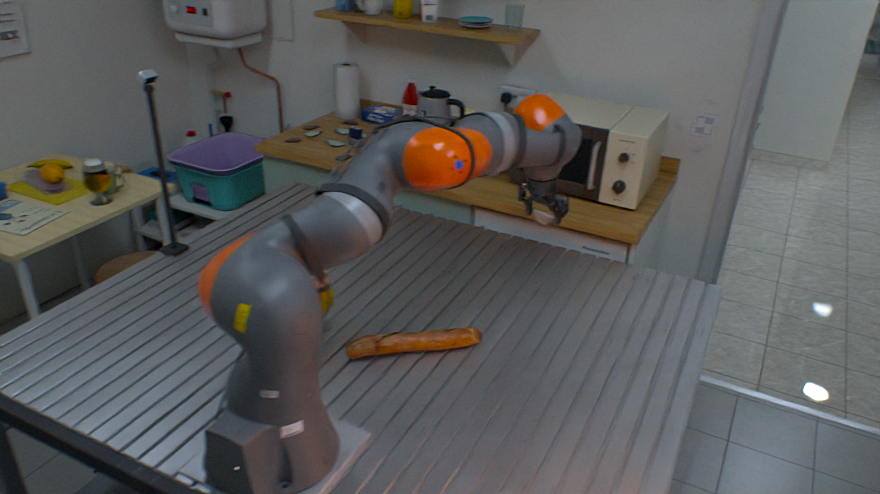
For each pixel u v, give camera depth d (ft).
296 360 3.854
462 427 4.893
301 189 8.396
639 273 6.925
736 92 7.928
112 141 10.835
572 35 8.550
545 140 5.032
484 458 4.583
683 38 7.964
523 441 4.734
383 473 4.439
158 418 4.814
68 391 5.029
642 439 4.788
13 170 9.362
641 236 7.161
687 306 6.333
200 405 4.946
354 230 4.072
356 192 4.122
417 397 5.101
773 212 14.916
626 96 8.538
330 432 4.463
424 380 5.326
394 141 4.418
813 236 13.936
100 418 4.794
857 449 8.611
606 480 4.447
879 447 8.653
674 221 8.887
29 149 9.662
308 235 4.046
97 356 5.401
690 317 6.172
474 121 4.700
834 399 9.452
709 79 8.009
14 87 9.260
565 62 8.727
